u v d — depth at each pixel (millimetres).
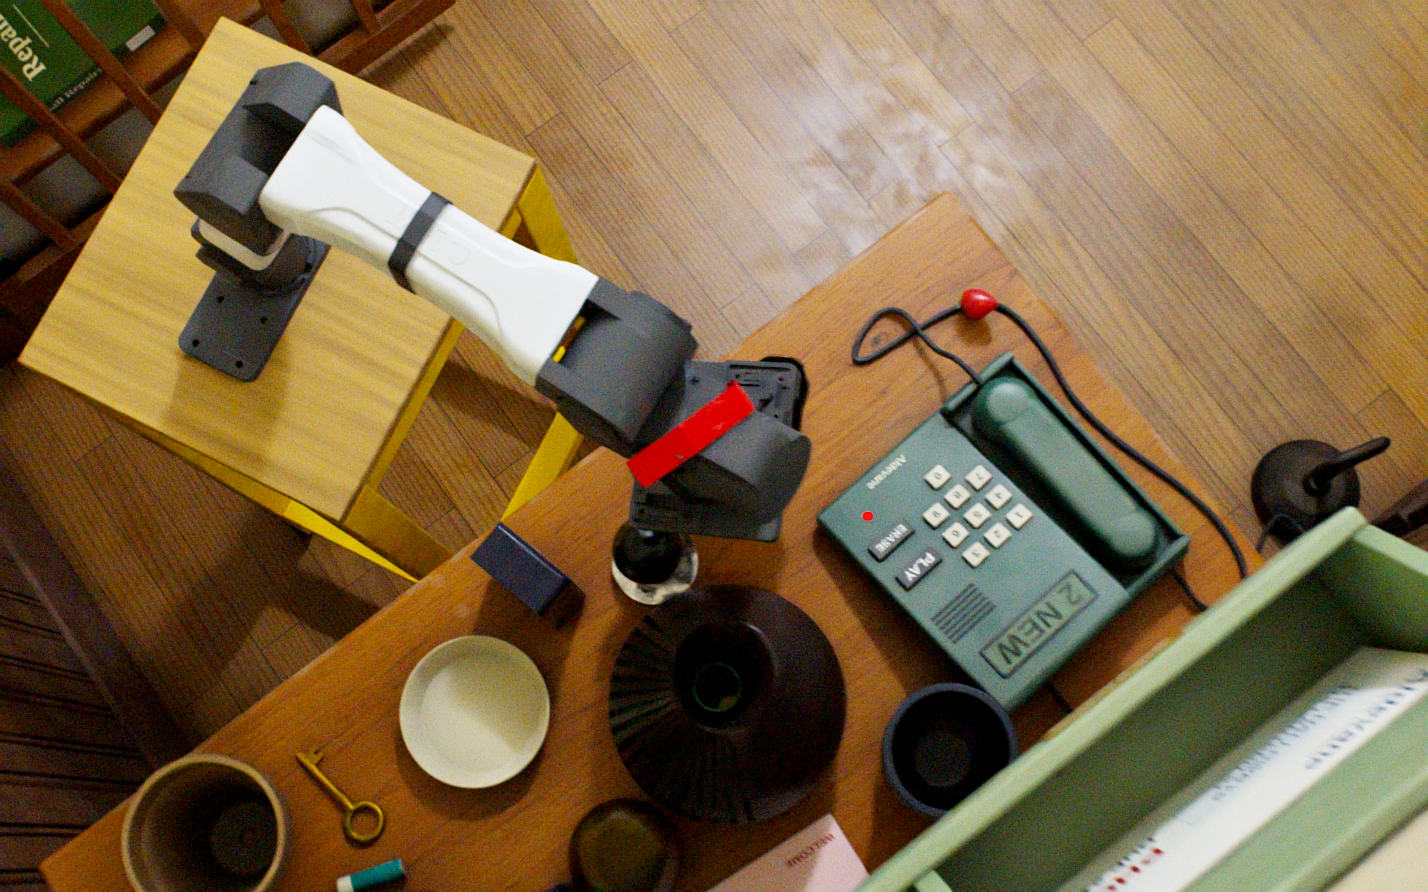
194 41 1932
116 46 2035
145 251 1422
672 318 989
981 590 1252
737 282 2167
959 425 1310
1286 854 690
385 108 1438
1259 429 2088
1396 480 2065
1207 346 2115
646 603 1305
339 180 961
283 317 1391
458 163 1423
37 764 1611
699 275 2172
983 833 888
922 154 2191
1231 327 2118
